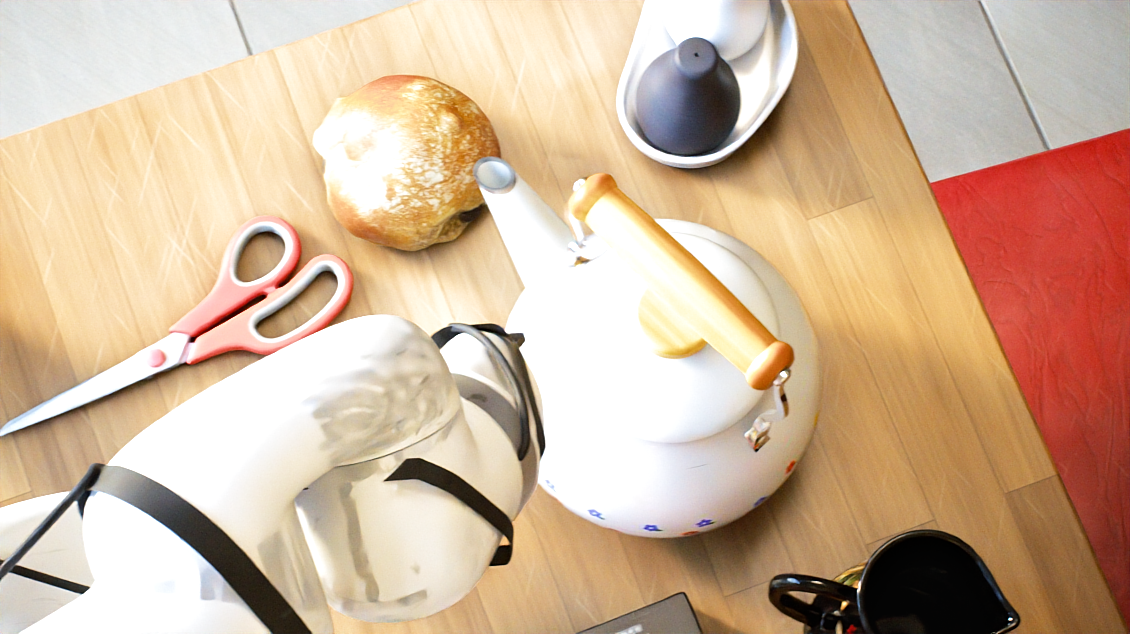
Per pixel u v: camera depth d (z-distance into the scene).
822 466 1.585
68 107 2.438
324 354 1.134
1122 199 1.945
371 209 1.576
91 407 1.582
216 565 1.068
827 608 1.495
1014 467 1.588
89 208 1.618
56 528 1.248
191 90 1.643
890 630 1.547
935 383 1.602
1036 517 1.580
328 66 1.651
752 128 1.612
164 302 1.602
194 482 1.075
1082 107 2.470
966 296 1.619
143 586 1.076
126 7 2.469
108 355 1.591
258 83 1.646
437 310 1.606
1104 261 1.925
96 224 1.616
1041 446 1.593
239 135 1.635
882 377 1.602
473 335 1.250
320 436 1.103
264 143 1.634
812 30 1.668
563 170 1.635
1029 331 1.907
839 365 1.604
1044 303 1.913
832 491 1.580
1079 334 1.907
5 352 1.590
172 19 2.467
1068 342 1.905
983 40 2.487
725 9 1.603
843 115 1.652
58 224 1.615
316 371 1.121
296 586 1.097
